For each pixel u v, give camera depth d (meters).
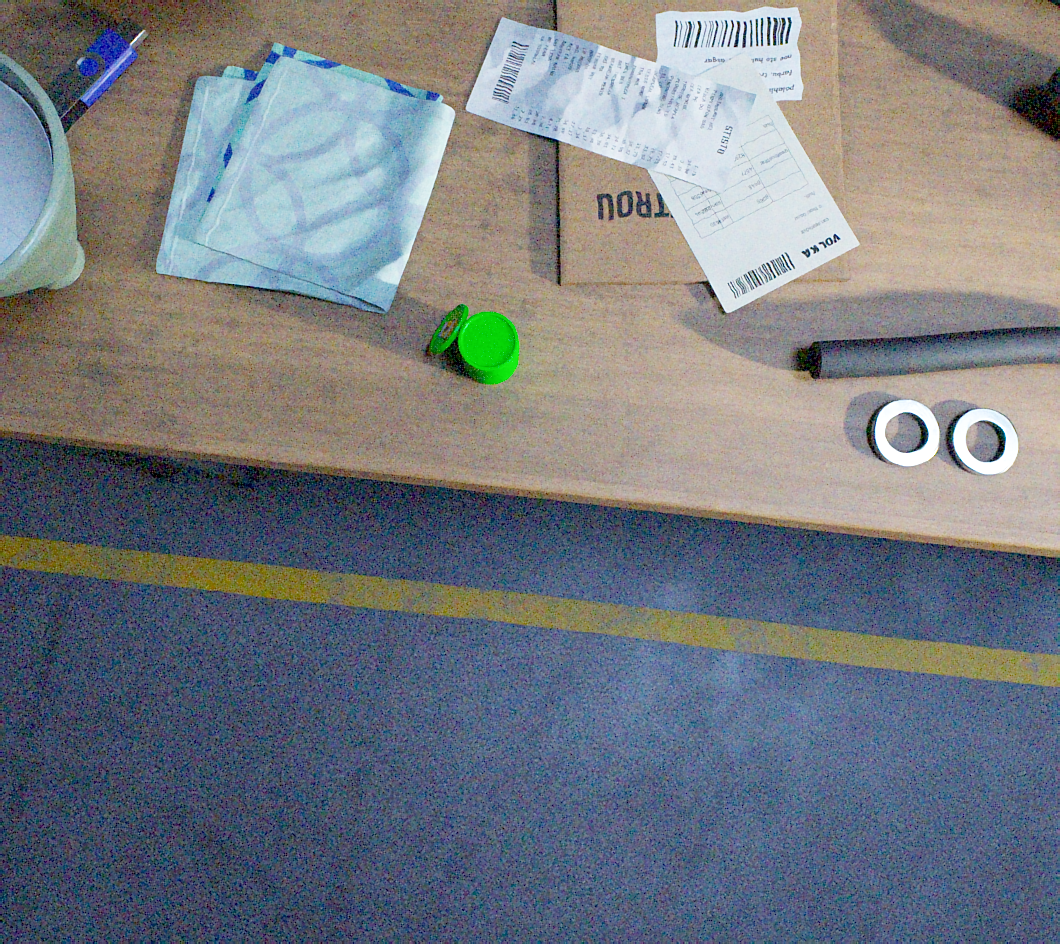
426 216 0.413
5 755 1.239
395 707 1.254
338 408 0.400
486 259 0.410
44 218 0.311
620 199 0.411
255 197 0.408
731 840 1.234
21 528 1.284
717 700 1.261
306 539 1.286
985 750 1.255
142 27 0.425
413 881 1.222
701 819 1.238
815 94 0.417
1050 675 1.270
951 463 0.399
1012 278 0.412
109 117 0.418
